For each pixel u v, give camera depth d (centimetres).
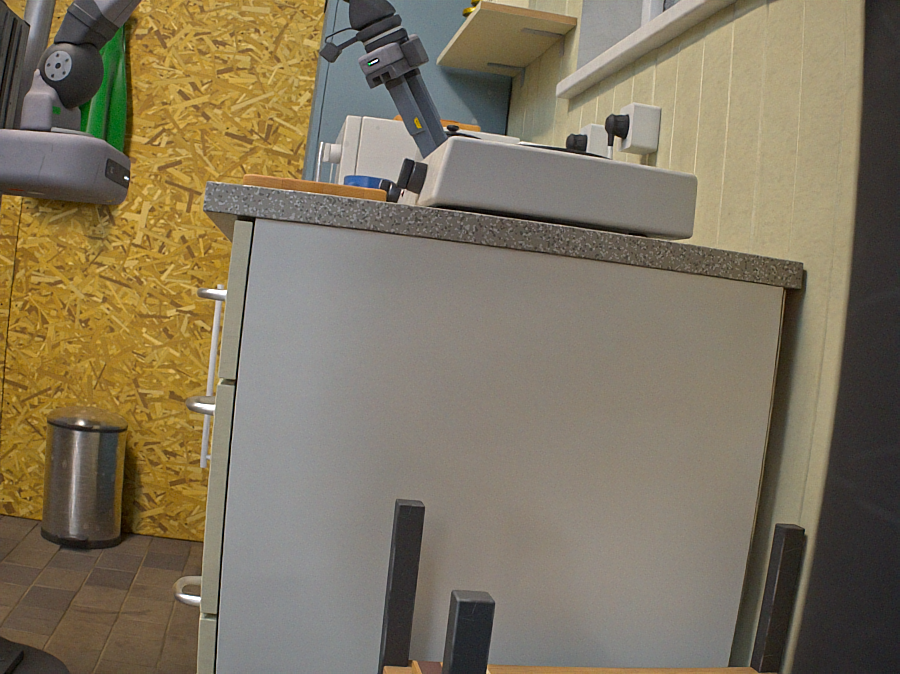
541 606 102.6
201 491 316.4
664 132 153.0
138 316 311.1
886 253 14.7
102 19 146.1
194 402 118.6
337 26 256.9
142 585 260.1
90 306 308.3
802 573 98.9
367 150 210.8
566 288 101.7
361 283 98.3
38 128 143.6
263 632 97.9
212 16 311.0
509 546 101.8
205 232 313.7
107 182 147.5
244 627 97.6
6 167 139.4
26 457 306.3
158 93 309.3
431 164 110.0
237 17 312.4
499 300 100.6
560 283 101.6
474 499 101.0
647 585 104.5
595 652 103.8
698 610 105.6
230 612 97.3
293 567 98.2
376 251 98.5
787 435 106.3
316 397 98.0
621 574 103.9
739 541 106.1
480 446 100.9
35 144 139.8
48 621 218.1
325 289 97.8
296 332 97.5
